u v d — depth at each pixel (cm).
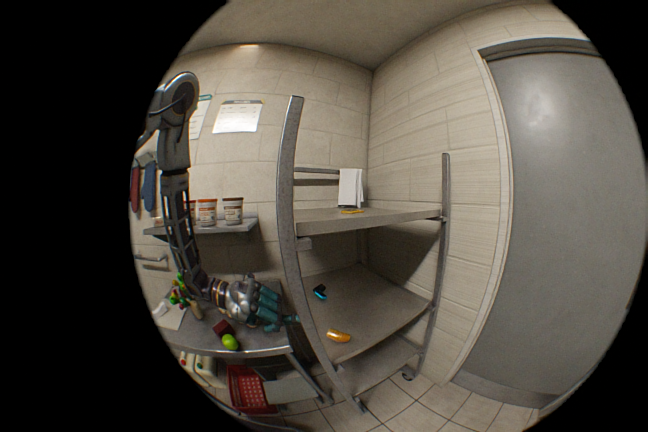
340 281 69.9
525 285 37.1
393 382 59.3
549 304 26.3
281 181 16.3
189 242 11.6
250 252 55.9
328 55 68.9
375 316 46.3
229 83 30.1
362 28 48.8
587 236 18.0
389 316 46.5
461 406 27.2
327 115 80.1
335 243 91.6
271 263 64.1
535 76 23.6
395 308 51.3
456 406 28.5
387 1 26.7
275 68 48.2
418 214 40.9
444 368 52.0
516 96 34.4
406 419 24.9
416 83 64.4
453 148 54.3
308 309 18.8
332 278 71.9
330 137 83.8
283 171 16.4
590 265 14.7
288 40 41.8
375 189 96.8
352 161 95.8
